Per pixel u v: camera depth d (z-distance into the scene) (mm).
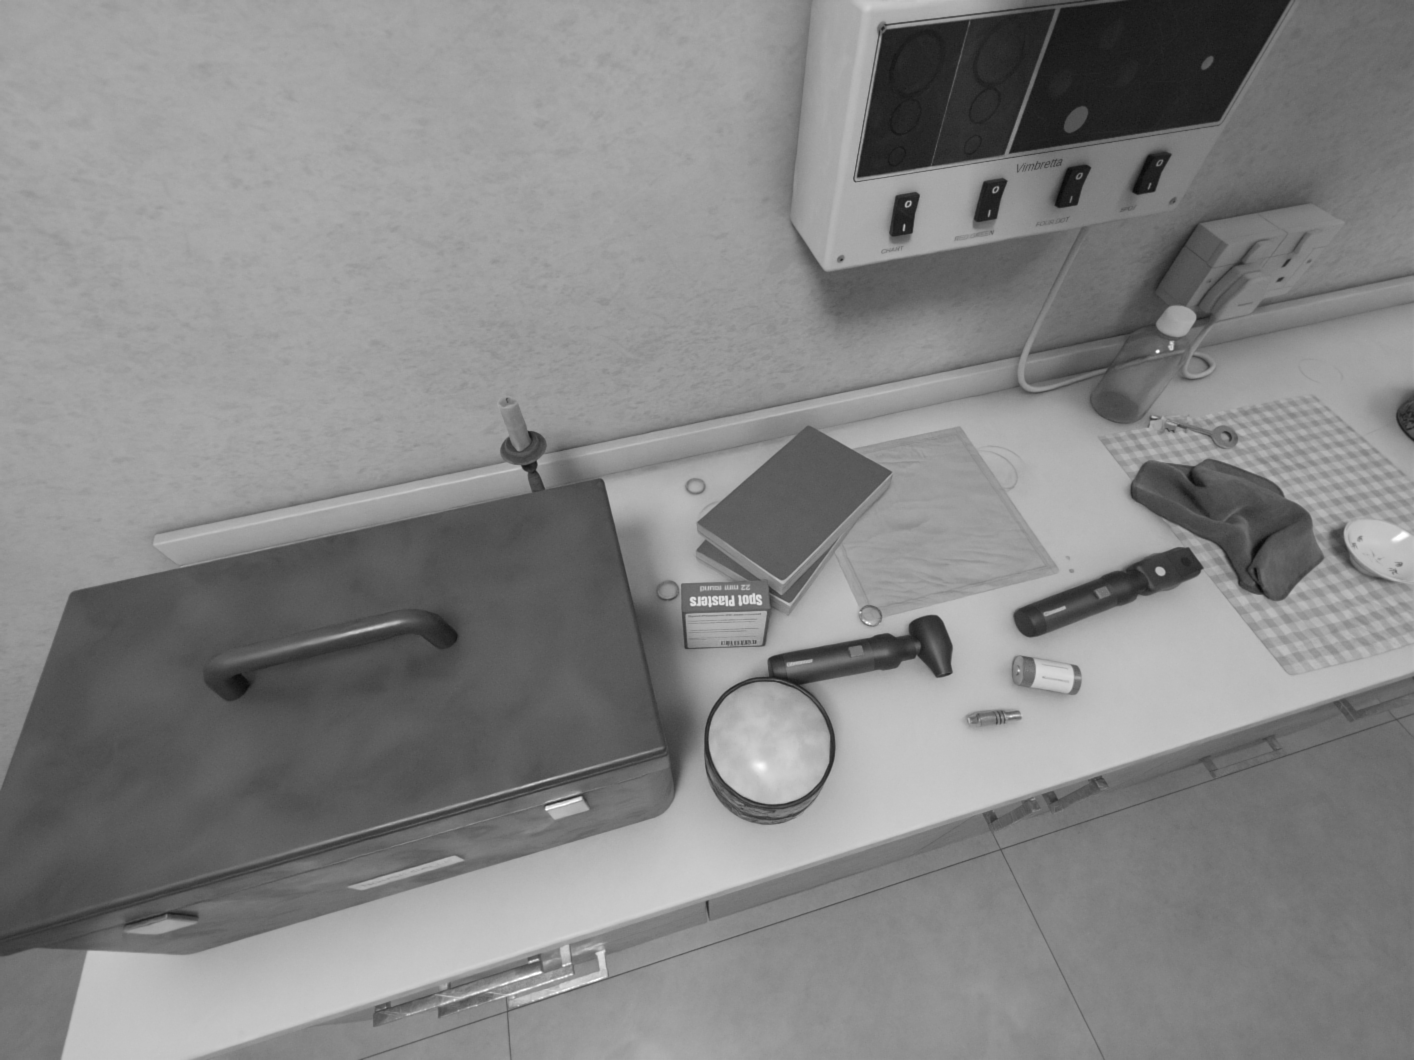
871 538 665
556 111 438
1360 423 752
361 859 386
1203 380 798
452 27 388
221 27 361
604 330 587
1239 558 620
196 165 408
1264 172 648
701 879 486
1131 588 594
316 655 416
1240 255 667
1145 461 721
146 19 350
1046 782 523
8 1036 1036
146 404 526
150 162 400
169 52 363
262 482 620
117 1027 438
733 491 655
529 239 502
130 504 600
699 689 573
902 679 576
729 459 732
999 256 643
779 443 746
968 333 719
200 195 421
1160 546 655
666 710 562
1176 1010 1035
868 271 614
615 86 435
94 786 370
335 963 458
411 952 461
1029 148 457
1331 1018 1027
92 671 412
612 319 580
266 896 394
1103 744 540
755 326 630
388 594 442
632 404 668
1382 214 746
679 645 598
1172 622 605
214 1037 435
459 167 449
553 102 433
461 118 426
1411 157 686
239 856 348
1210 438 739
